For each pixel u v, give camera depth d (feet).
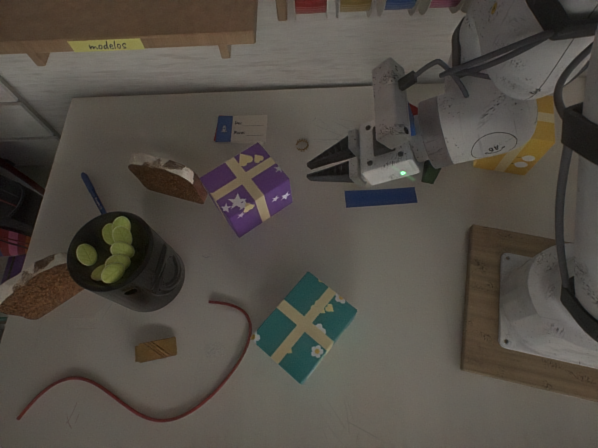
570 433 1.481
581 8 0.801
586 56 0.918
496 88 1.193
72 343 1.683
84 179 1.981
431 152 1.312
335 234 1.851
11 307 1.556
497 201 1.893
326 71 2.169
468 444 1.477
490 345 1.576
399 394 1.556
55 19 1.567
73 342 1.685
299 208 1.914
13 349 1.681
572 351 1.403
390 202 1.909
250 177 1.728
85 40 1.519
